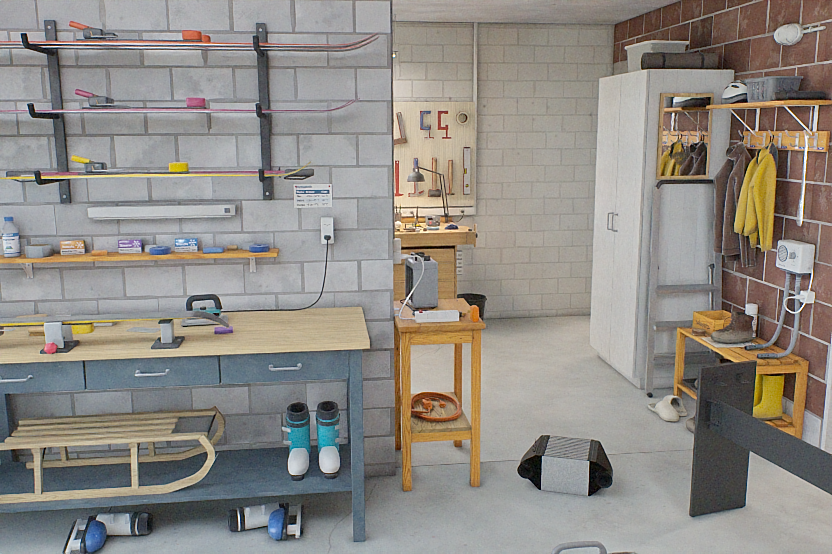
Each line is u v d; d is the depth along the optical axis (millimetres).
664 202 4723
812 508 3377
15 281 3327
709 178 4733
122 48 3117
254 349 2888
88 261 3351
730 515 3319
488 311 6806
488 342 6049
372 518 3308
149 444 3344
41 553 3044
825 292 3848
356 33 3324
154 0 3195
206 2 3222
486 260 6717
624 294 4996
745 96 4206
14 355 2778
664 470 3761
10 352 2813
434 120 6404
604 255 5334
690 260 4815
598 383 5057
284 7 3266
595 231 5497
